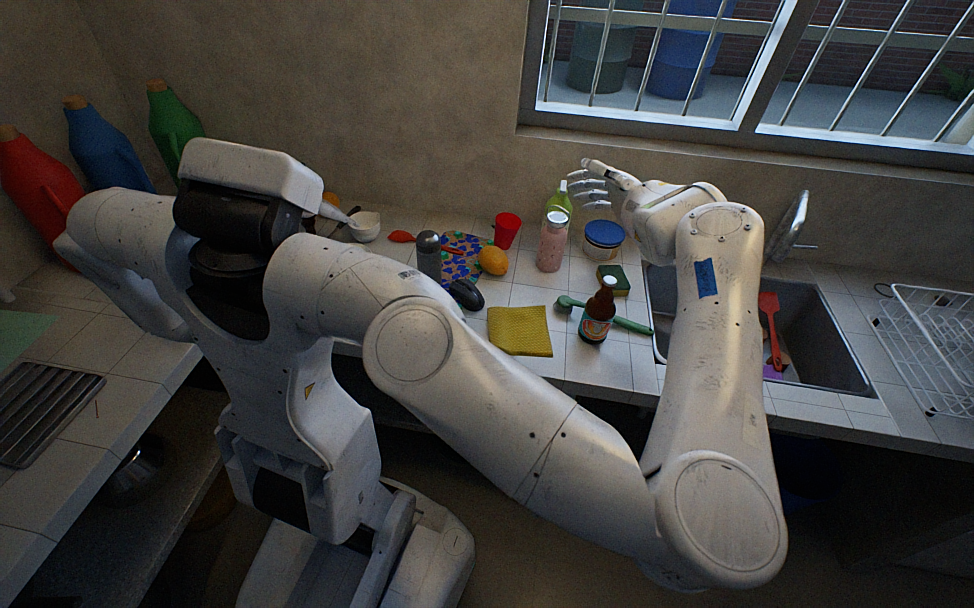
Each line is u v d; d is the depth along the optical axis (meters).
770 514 0.305
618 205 0.677
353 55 1.143
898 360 1.021
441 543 1.141
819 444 1.512
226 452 0.689
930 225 1.173
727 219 0.475
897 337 1.100
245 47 1.180
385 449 1.713
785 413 0.937
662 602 1.384
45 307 1.087
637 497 0.309
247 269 0.452
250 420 0.615
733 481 0.316
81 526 1.106
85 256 0.527
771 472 0.327
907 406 0.958
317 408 0.619
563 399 0.353
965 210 1.130
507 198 1.351
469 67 1.111
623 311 1.136
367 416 0.687
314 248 0.443
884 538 1.326
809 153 1.174
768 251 1.244
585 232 1.252
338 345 1.048
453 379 0.361
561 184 1.176
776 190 1.183
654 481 0.336
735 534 0.296
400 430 1.772
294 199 0.448
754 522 0.301
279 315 0.449
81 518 1.120
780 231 1.197
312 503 0.656
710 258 0.452
